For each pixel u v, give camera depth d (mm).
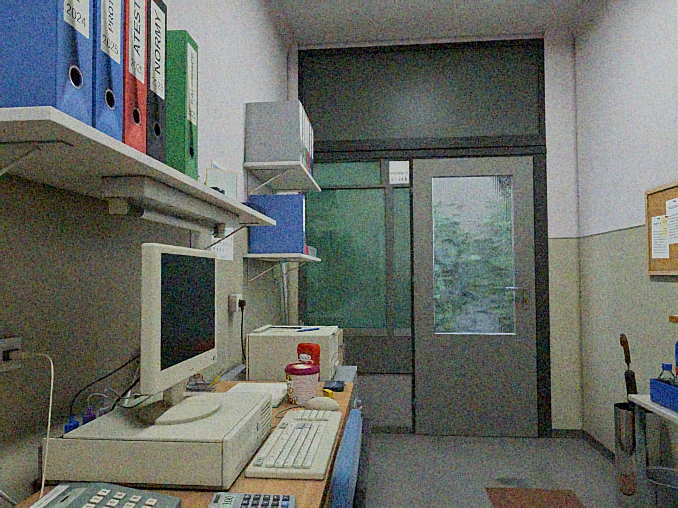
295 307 3660
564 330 3475
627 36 2773
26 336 986
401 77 3663
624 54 2809
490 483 2698
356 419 1124
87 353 1188
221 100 2195
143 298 942
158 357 952
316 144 3678
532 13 3293
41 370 1028
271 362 1965
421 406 3524
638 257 2674
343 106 3697
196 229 1358
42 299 1033
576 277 3479
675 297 2338
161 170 925
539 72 3542
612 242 2976
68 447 946
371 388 3598
